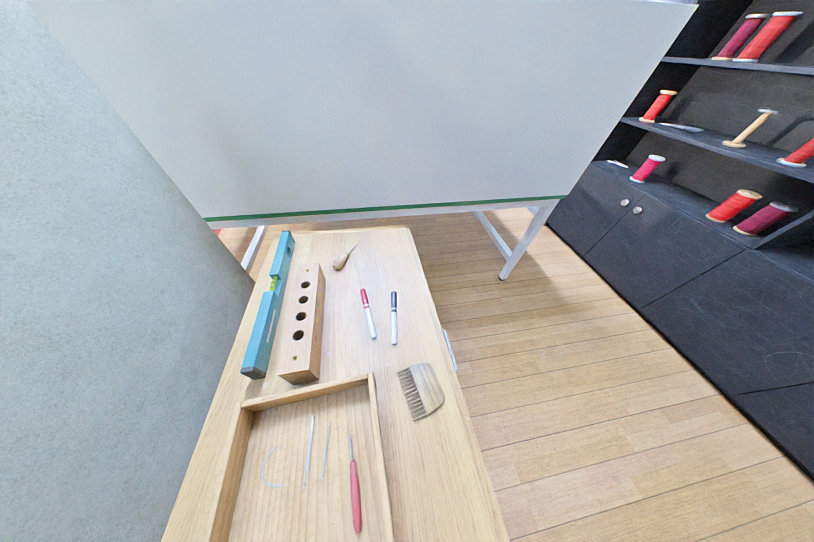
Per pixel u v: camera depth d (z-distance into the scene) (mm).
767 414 968
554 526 802
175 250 593
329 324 475
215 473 311
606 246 1555
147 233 523
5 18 340
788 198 1049
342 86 612
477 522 287
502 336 1309
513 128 776
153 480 478
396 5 516
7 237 320
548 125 788
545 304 1479
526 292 1544
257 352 382
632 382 1153
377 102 653
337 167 778
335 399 374
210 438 337
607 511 832
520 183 960
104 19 464
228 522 271
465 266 1701
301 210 884
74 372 374
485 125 753
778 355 926
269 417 354
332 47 551
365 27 534
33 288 339
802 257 941
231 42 517
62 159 388
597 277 1665
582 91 722
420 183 880
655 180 1437
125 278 466
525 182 960
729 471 922
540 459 929
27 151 348
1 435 297
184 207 637
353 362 422
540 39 605
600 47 641
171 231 587
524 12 560
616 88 732
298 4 491
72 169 400
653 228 1288
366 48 562
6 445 300
